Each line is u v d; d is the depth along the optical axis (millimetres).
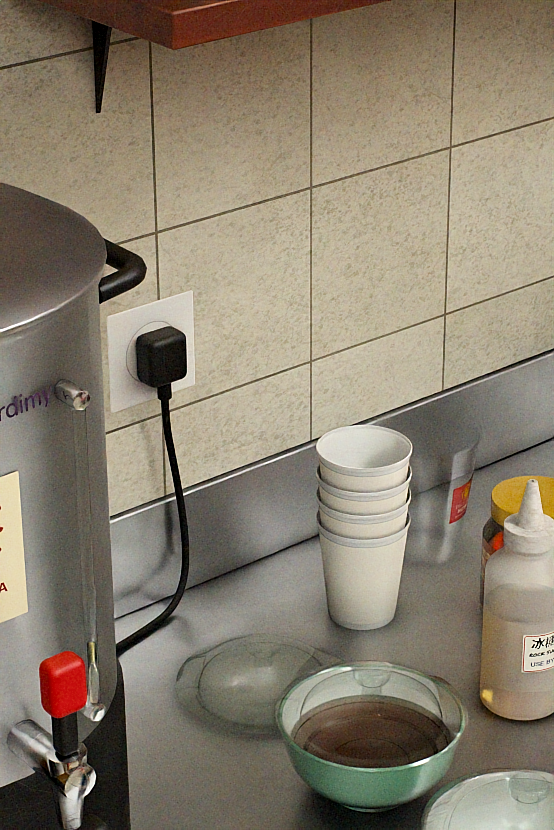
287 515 1756
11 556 1153
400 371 1793
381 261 1731
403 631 1651
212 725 1536
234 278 1632
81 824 1187
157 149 1538
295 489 1751
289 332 1691
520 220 1825
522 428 1918
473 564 1744
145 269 1263
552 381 1922
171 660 1615
